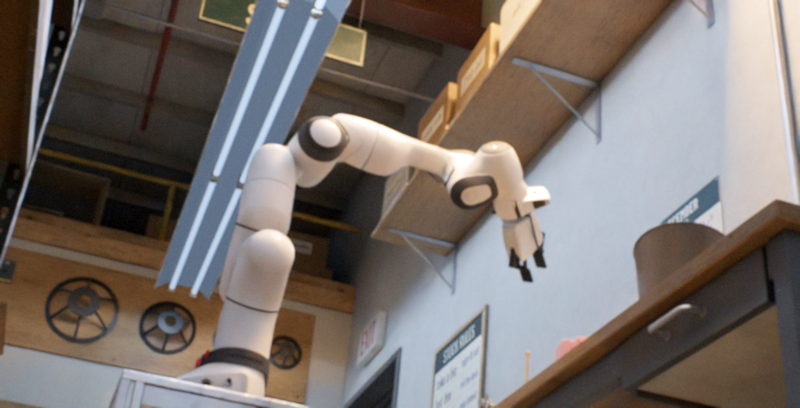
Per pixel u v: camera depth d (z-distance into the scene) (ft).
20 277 18.240
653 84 10.385
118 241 19.163
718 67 9.256
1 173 20.517
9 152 5.728
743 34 8.990
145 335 18.535
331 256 23.518
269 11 11.803
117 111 21.348
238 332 6.676
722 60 9.220
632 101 10.744
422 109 18.934
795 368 4.423
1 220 5.661
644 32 10.862
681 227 6.831
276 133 13.767
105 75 20.325
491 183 7.980
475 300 13.775
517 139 12.696
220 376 6.465
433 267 14.777
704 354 5.354
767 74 8.484
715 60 9.337
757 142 8.381
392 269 18.189
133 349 18.344
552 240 11.832
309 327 19.701
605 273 10.371
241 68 12.630
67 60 20.013
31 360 17.705
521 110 12.187
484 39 12.368
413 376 15.534
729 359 5.382
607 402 6.770
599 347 6.041
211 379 6.444
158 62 17.346
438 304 15.237
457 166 8.185
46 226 18.820
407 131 19.605
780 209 4.691
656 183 9.822
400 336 16.704
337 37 12.764
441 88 18.035
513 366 12.013
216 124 13.608
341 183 23.022
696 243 6.788
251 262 6.742
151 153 22.464
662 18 10.554
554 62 11.391
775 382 5.588
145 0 18.337
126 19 18.823
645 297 5.622
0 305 6.584
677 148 9.603
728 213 8.529
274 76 12.831
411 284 16.834
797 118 7.945
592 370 6.215
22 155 5.542
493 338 12.825
